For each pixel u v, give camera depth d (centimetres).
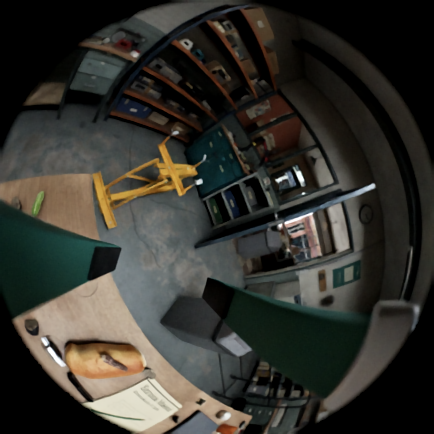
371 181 102.8
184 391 16.8
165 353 75.8
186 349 93.5
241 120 247.6
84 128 67.6
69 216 16.7
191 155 199.0
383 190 81.8
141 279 94.1
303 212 96.7
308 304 181.7
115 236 87.4
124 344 16.2
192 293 133.1
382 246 98.7
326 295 162.9
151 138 151.6
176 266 129.8
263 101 188.5
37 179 9.2
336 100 86.7
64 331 7.2
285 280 202.8
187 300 106.4
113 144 99.6
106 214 77.5
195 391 18.7
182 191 96.4
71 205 17.4
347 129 105.4
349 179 126.8
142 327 75.1
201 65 70.9
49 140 35.1
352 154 113.8
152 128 157.7
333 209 345.4
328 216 424.5
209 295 7.0
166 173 92.8
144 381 12.4
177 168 106.9
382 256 98.0
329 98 98.6
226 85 123.2
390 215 75.2
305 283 184.1
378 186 92.0
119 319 18.7
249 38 41.0
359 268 127.5
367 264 118.1
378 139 53.1
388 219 81.4
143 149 135.5
